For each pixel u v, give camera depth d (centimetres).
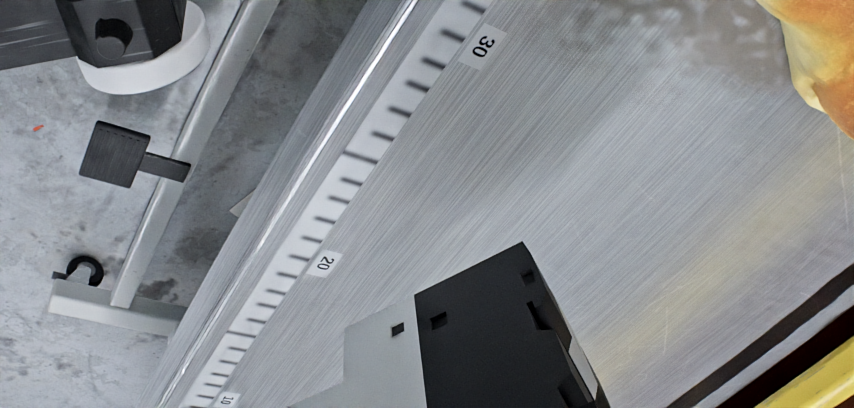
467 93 21.6
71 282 140.8
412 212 24.8
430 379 14.7
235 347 28.7
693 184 26.3
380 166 23.1
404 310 17.5
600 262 28.8
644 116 23.4
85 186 136.3
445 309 16.7
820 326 36.7
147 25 92.3
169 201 125.0
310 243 25.0
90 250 148.8
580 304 30.7
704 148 25.0
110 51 89.5
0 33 92.7
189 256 155.2
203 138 116.6
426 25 19.6
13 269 148.8
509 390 13.3
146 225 128.1
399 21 19.4
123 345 173.9
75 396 186.8
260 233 24.5
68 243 146.2
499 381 13.6
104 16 89.7
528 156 23.9
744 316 34.2
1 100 119.0
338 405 15.5
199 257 156.0
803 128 25.2
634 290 30.7
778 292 33.2
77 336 168.6
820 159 26.6
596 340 33.1
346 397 15.6
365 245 25.6
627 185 25.7
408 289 27.9
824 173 27.3
